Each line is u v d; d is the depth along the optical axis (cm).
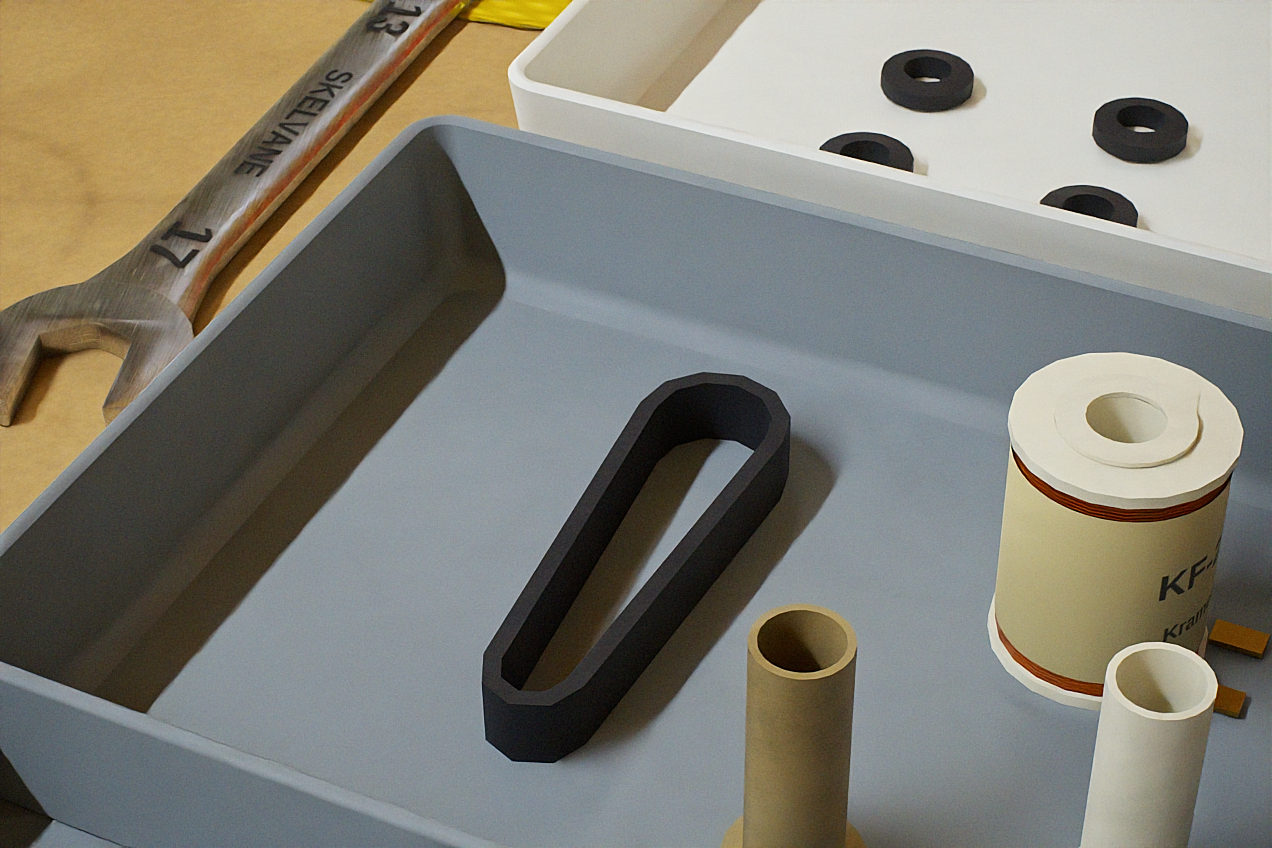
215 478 42.0
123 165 51.5
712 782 37.5
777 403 42.5
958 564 41.1
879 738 38.2
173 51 54.9
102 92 53.7
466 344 45.9
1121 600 37.2
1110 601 37.2
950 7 55.0
